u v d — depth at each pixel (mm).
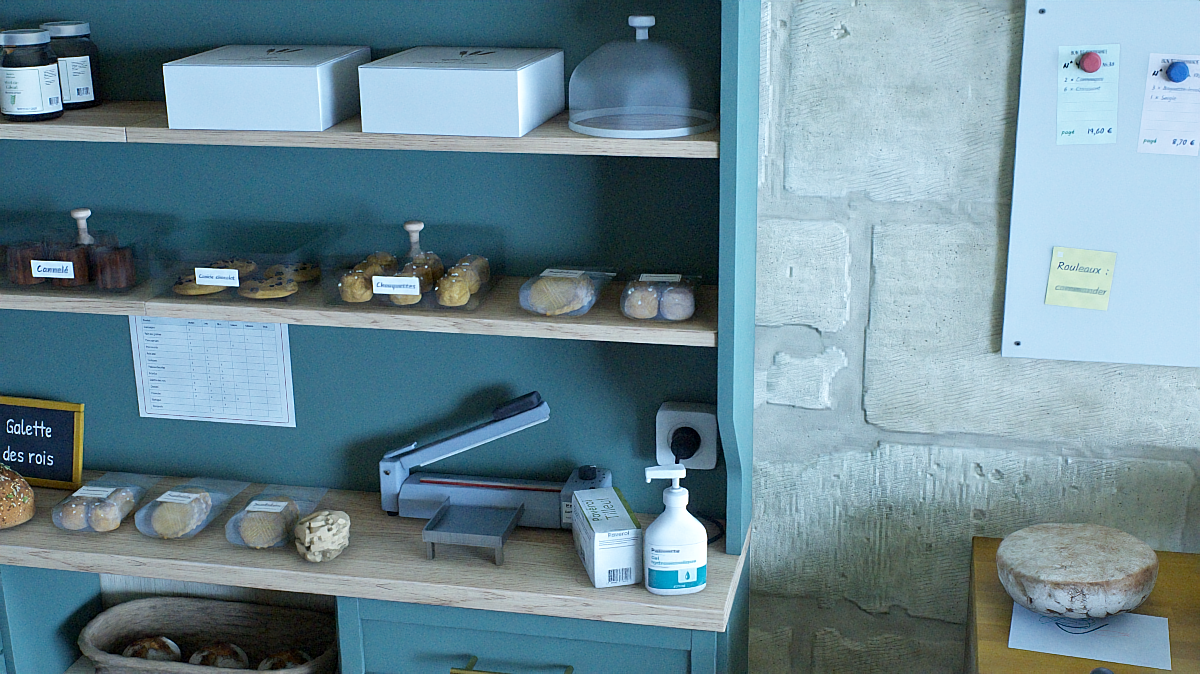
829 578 2095
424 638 1957
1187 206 1825
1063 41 1798
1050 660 1708
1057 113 1825
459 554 1992
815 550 2087
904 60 1862
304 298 1953
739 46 1687
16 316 2237
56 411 2213
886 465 2024
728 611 1868
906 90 1874
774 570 2110
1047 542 1813
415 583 1917
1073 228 1862
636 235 1988
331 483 2205
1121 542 1791
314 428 2183
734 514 1961
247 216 2104
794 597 2123
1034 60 1812
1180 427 1923
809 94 1902
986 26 1829
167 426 2237
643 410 2062
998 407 1969
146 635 2296
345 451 2184
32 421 2226
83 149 2128
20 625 2143
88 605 2320
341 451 2185
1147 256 1853
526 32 1938
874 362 1988
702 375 2027
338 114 1881
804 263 1965
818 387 2015
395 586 1924
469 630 1938
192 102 1845
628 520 1904
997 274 1915
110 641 2252
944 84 1861
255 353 2165
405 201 2045
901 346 1973
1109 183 1836
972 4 1827
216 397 2202
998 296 1924
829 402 2025
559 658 1921
